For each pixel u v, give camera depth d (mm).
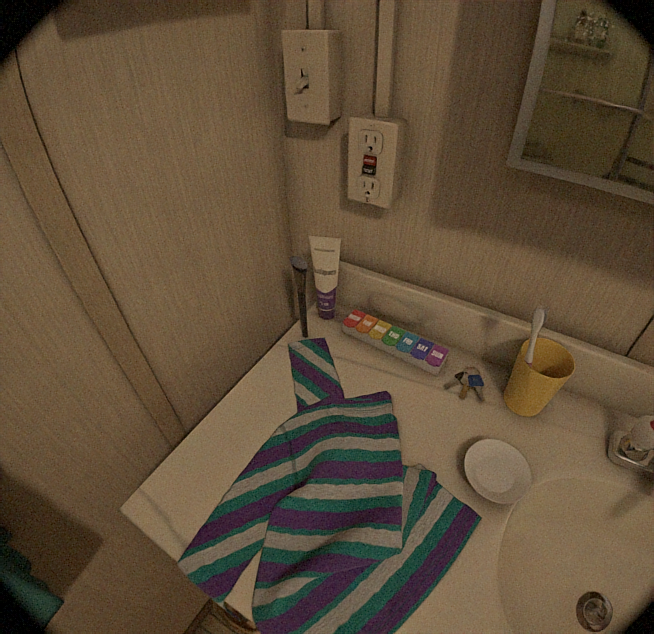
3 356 327
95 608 551
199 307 557
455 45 383
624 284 441
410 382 571
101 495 501
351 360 605
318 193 612
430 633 336
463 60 389
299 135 562
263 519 423
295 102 487
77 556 488
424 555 391
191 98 414
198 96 421
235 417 528
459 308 568
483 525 414
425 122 455
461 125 435
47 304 353
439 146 465
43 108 283
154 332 496
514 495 425
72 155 324
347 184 572
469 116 424
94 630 561
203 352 602
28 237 315
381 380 574
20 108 262
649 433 490
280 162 602
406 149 490
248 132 516
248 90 485
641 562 461
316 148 561
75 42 280
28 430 373
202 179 476
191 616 896
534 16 326
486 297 566
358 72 457
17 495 378
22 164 283
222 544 401
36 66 261
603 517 484
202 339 589
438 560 386
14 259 310
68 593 487
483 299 571
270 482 456
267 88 514
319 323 671
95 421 455
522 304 540
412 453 485
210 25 393
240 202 555
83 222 359
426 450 488
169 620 797
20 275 320
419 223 549
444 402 543
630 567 463
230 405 543
